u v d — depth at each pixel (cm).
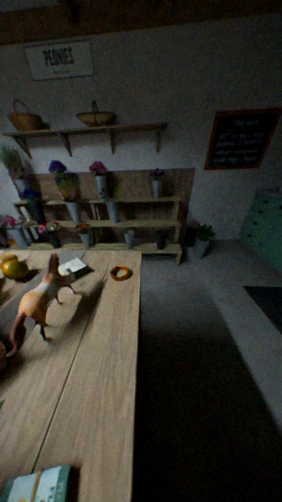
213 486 61.1
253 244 215.8
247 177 205.5
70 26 140.7
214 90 160.3
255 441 70.7
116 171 212.3
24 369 28.5
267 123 171.8
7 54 156.1
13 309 41.2
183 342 111.6
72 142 196.6
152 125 162.6
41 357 30.3
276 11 129.4
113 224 200.6
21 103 177.7
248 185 211.1
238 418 77.2
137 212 245.5
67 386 26.0
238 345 108.4
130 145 194.0
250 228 222.2
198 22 136.5
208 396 85.0
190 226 220.7
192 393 86.4
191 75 155.3
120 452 19.8
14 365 29.2
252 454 67.5
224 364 98.4
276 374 92.7
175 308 138.6
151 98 167.4
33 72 162.0
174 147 191.8
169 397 85.2
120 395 24.8
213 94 162.1
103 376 27.1
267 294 148.2
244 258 208.0
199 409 80.6
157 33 141.6
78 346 32.0
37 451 20.1
